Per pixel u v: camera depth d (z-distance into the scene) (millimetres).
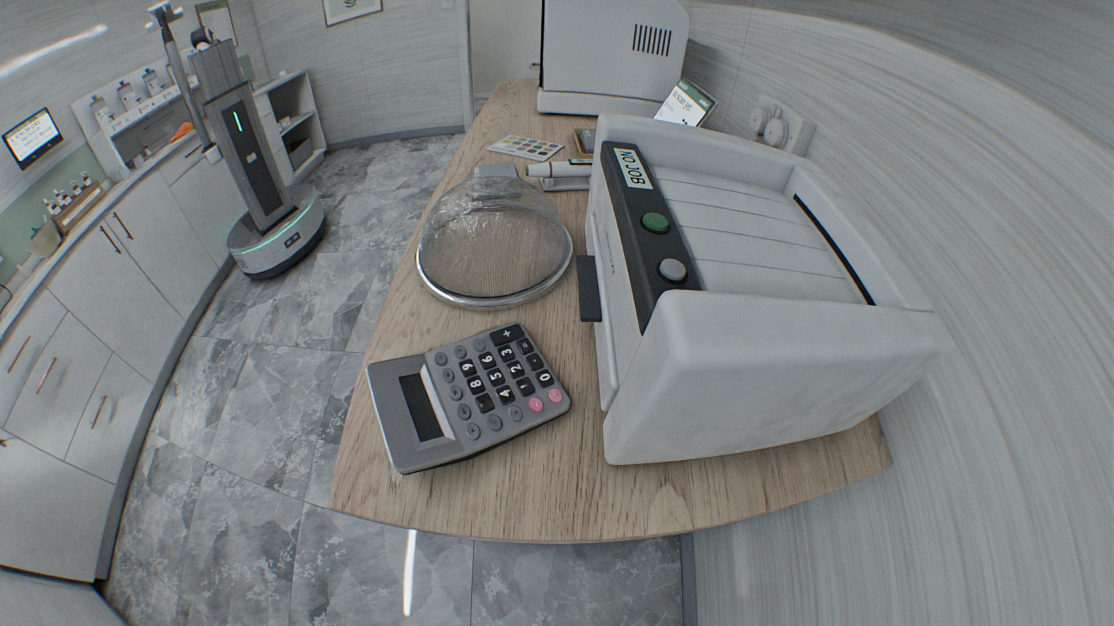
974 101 89
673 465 255
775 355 125
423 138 2447
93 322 481
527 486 244
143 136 759
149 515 537
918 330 136
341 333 1210
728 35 533
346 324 1239
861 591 200
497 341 308
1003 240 98
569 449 265
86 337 443
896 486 212
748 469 248
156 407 844
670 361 132
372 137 2426
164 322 910
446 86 2151
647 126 286
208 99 665
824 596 258
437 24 1723
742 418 176
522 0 2336
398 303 355
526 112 768
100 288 514
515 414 263
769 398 155
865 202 292
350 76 1943
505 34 2648
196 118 704
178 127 1013
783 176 302
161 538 507
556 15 537
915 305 155
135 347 719
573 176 498
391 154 2267
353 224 1673
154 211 773
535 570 747
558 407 275
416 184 1928
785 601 332
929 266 198
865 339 130
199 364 1037
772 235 253
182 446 777
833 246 242
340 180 2041
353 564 693
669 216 216
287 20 1383
